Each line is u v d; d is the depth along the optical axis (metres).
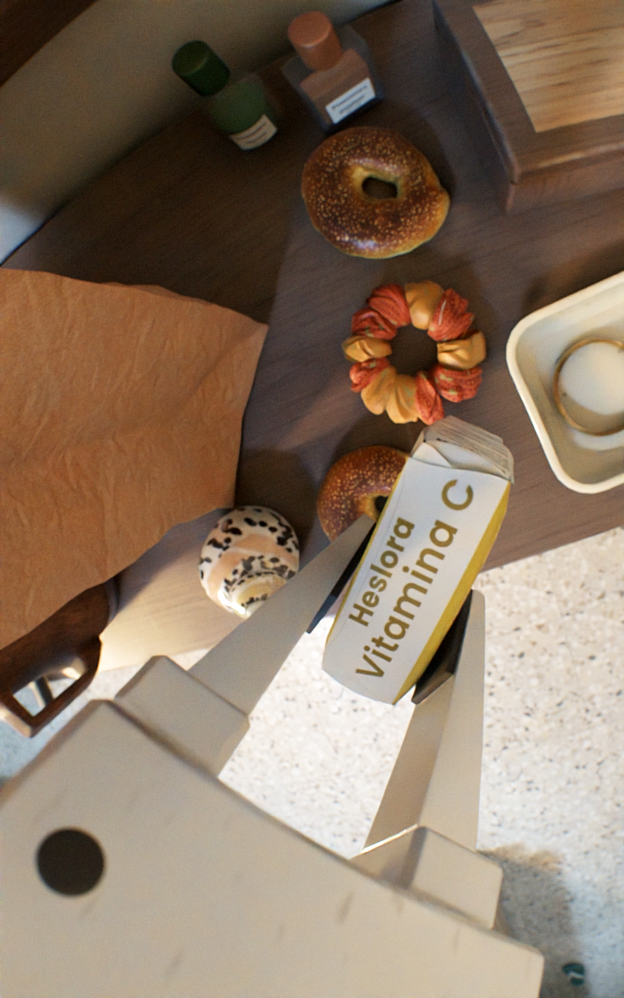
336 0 0.269
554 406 0.322
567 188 0.262
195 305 0.267
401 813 0.074
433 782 0.074
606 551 1.144
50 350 0.171
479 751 0.083
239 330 0.336
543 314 0.294
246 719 0.066
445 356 0.317
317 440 0.383
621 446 0.315
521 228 0.302
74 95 0.273
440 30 0.226
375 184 0.320
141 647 0.490
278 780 1.634
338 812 1.603
